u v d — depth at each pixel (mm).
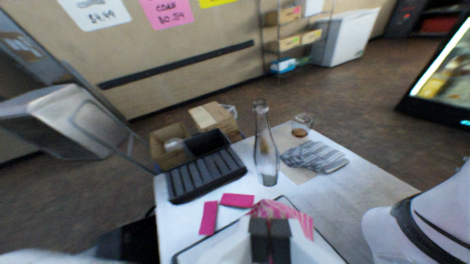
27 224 1454
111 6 1721
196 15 2069
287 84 2737
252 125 1994
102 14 1734
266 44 2714
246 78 3003
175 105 2786
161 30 2027
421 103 1478
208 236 366
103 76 2104
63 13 1623
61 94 1632
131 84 2298
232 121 1293
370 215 324
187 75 2530
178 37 2149
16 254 54
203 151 1193
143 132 2380
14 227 1456
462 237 167
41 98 1484
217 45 2413
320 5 2287
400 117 1617
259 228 73
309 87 2498
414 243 220
